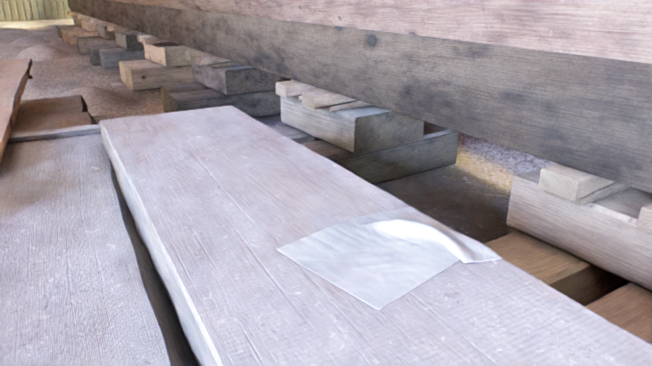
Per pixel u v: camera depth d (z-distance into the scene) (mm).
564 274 1331
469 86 1595
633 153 1199
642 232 1222
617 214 1273
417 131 2420
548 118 1377
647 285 1236
